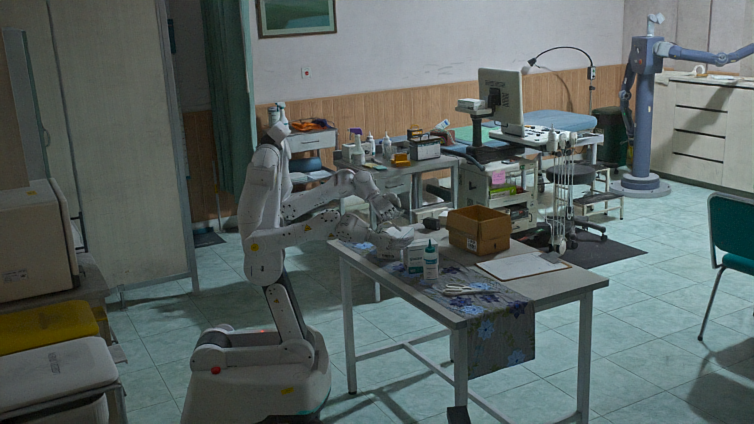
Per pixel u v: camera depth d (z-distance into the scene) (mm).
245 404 3002
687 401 3400
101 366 2062
